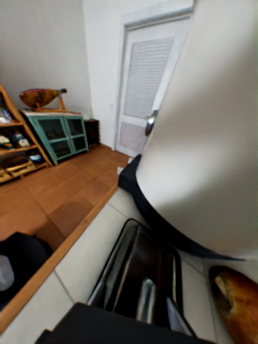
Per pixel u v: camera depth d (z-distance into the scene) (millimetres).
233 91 52
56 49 1125
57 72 1236
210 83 61
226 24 51
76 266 134
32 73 1050
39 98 1054
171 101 98
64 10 1031
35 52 998
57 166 1524
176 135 92
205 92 65
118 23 1052
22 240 603
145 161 164
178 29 888
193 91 72
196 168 80
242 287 112
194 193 89
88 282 124
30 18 874
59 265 132
